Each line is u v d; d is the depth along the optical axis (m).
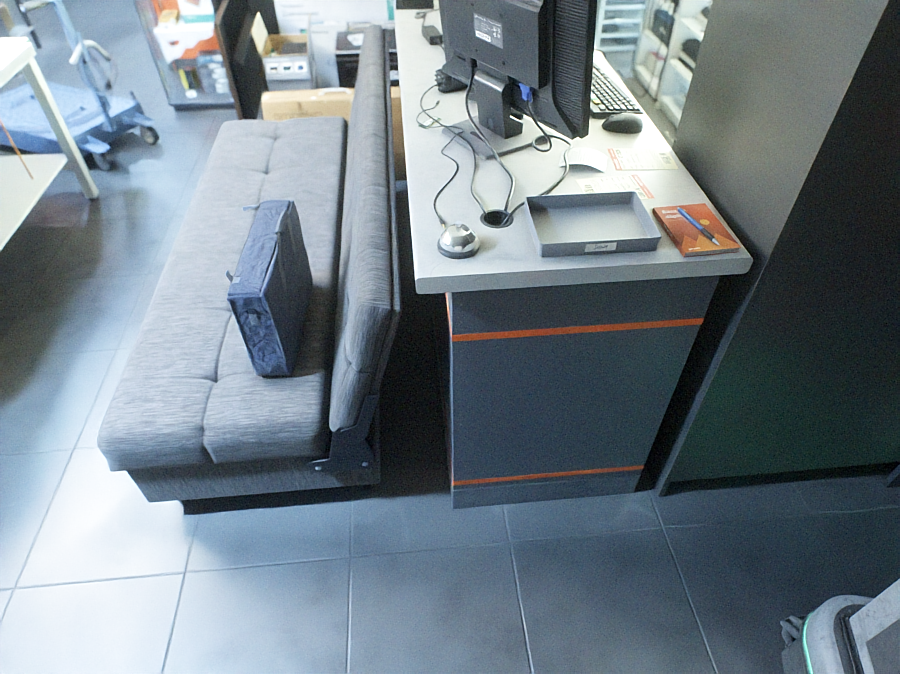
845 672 1.227
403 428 1.971
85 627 1.525
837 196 1.068
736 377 1.415
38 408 2.030
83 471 1.853
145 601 1.572
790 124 1.064
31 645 1.495
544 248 1.131
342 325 1.528
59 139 2.721
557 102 1.308
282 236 1.514
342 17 3.566
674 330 1.306
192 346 1.657
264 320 1.416
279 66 3.085
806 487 1.814
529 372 1.358
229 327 1.720
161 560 1.651
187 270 1.895
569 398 1.441
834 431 1.628
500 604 1.566
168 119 3.604
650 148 1.460
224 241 2.008
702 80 1.360
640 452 1.644
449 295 1.241
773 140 1.116
